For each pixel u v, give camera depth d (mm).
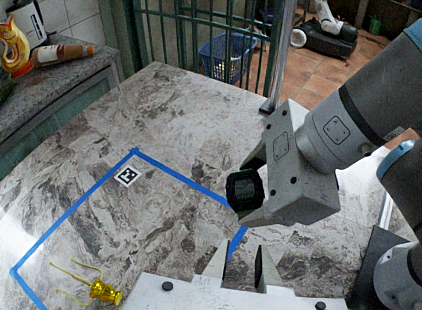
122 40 1433
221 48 2289
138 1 1303
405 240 428
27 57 755
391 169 339
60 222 494
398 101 159
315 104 1977
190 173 582
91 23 1245
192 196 543
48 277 413
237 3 2359
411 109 157
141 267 442
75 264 437
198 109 726
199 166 594
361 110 179
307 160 228
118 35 1423
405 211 319
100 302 393
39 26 829
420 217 290
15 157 657
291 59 2450
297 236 480
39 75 746
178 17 1174
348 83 193
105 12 1291
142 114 715
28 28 782
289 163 233
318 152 214
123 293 408
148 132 668
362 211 509
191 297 126
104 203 529
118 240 475
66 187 554
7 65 700
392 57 156
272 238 479
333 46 2411
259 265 180
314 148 220
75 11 1122
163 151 624
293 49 2601
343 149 200
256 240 477
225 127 678
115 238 478
